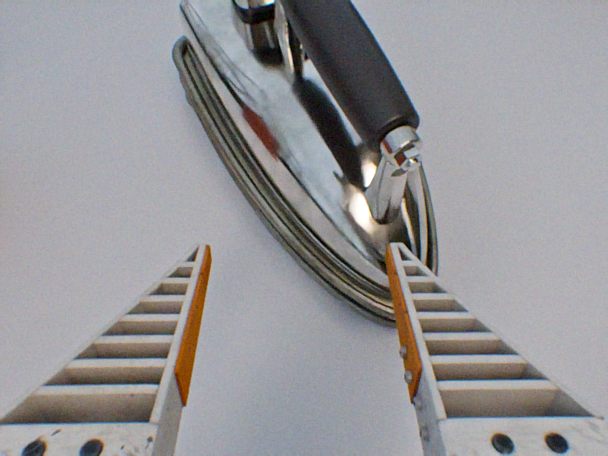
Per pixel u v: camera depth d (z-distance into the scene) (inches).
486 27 16.96
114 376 4.86
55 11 16.95
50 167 14.60
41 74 15.91
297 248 11.93
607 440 4.21
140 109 15.44
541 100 15.80
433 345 5.17
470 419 4.33
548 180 14.67
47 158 14.71
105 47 16.38
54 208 14.08
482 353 5.27
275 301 13.13
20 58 16.14
